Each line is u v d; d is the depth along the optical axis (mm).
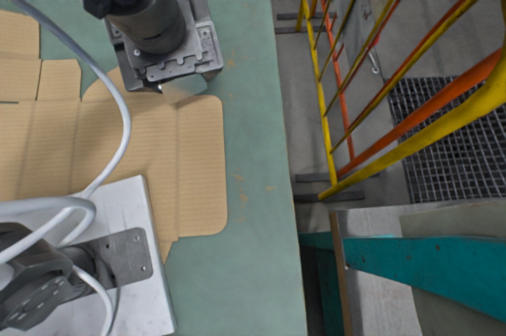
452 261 165
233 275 367
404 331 347
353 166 1060
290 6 1558
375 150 865
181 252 375
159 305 338
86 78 450
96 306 337
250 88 444
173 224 382
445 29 421
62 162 407
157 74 279
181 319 352
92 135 419
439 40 1498
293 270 369
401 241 224
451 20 408
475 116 371
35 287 226
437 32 431
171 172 403
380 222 386
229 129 425
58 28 180
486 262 144
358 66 957
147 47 245
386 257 252
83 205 174
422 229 212
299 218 1231
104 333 307
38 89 444
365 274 367
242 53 462
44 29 477
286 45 1483
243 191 398
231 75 451
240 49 464
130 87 295
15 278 209
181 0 266
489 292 146
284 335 347
